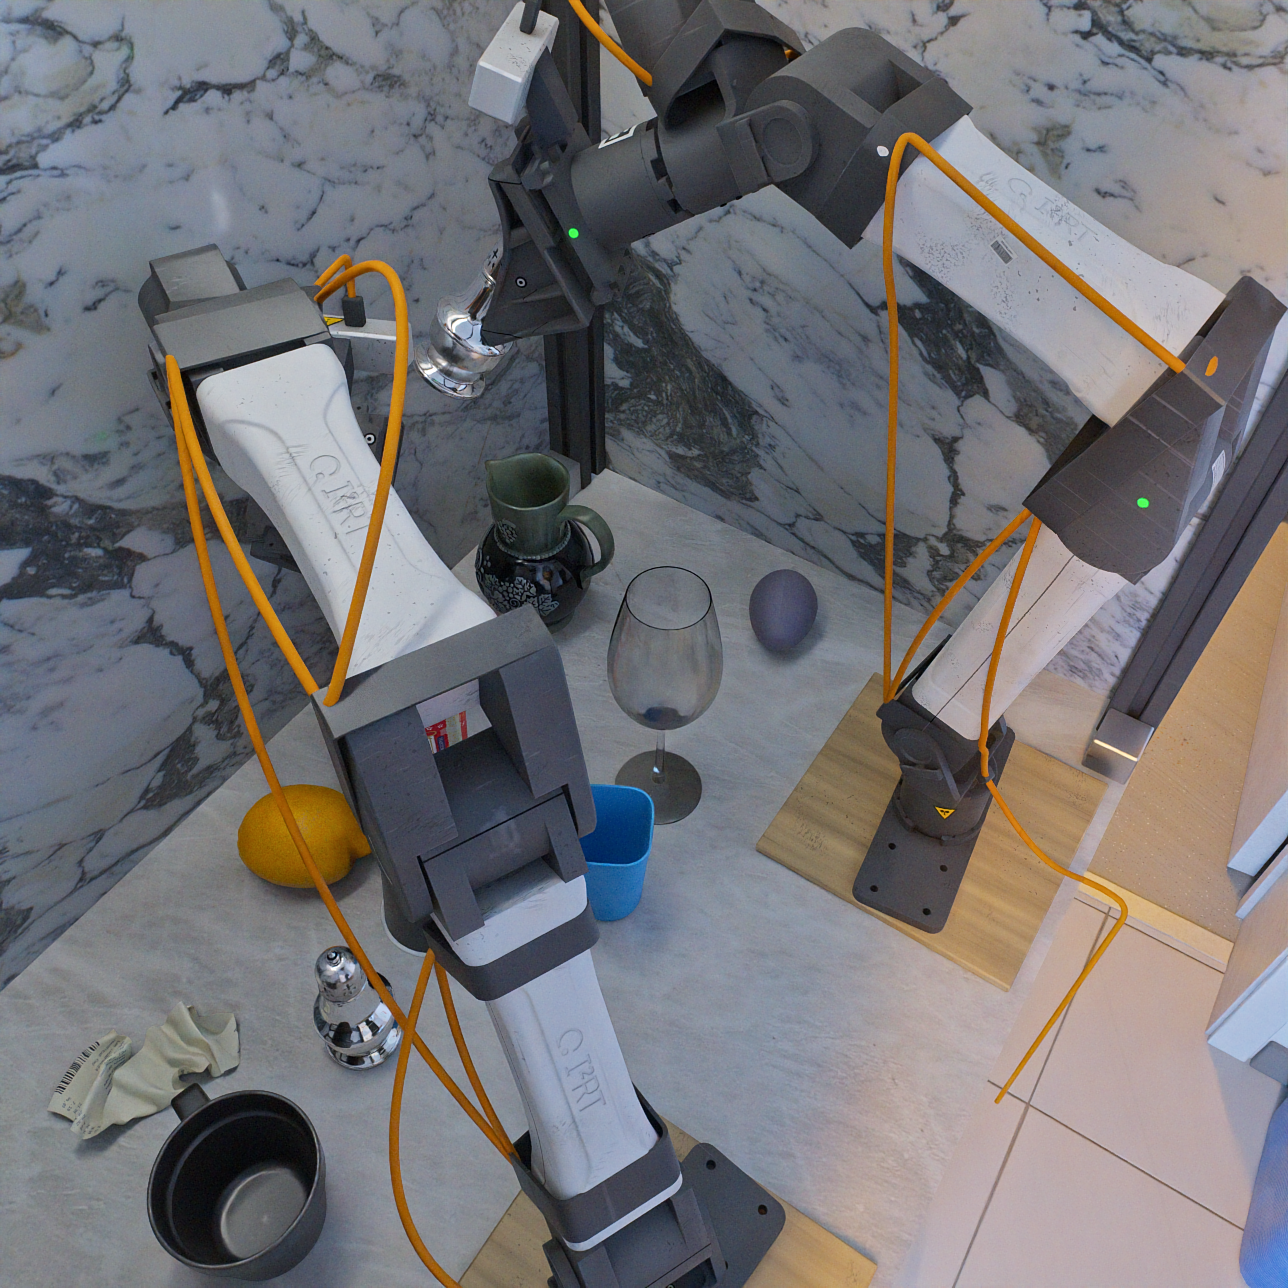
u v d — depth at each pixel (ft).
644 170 2.161
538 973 1.742
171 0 2.037
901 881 2.886
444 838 1.594
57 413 2.196
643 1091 2.622
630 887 2.720
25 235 1.996
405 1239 2.430
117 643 2.576
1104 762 3.126
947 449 3.081
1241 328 1.821
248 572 1.531
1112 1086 5.372
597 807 2.797
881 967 2.813
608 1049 1.844
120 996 2.751
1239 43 2.148
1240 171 2.278
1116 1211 5.043
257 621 2.942
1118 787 3.143
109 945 2.830
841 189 1.957
